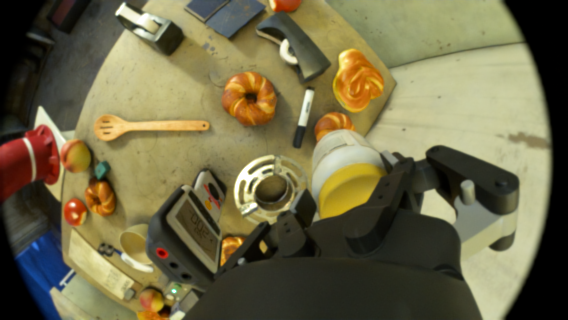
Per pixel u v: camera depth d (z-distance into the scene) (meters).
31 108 0.532
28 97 0.468
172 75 0.285
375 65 0.362
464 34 0.162
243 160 0.354
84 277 0.321
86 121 0.253
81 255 0.302
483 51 0.142
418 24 0.245
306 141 0.371
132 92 0.272
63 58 0.580
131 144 0.295
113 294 0.357
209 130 0.327
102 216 0.287
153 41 0.211
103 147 0.278
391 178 0.063
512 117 0.086
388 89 0.385
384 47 0.399
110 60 0.238
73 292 0.249
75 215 0.247
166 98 0.294
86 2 0.480
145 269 0.347
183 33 0.259
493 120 0.118
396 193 0.053
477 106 0.151
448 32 0.195
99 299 0.329
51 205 0.782
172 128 0.300
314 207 0.147
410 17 0.246
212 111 0.320
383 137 0.342
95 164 0.280
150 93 0.283
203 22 0.264
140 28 0.223
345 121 0.348
